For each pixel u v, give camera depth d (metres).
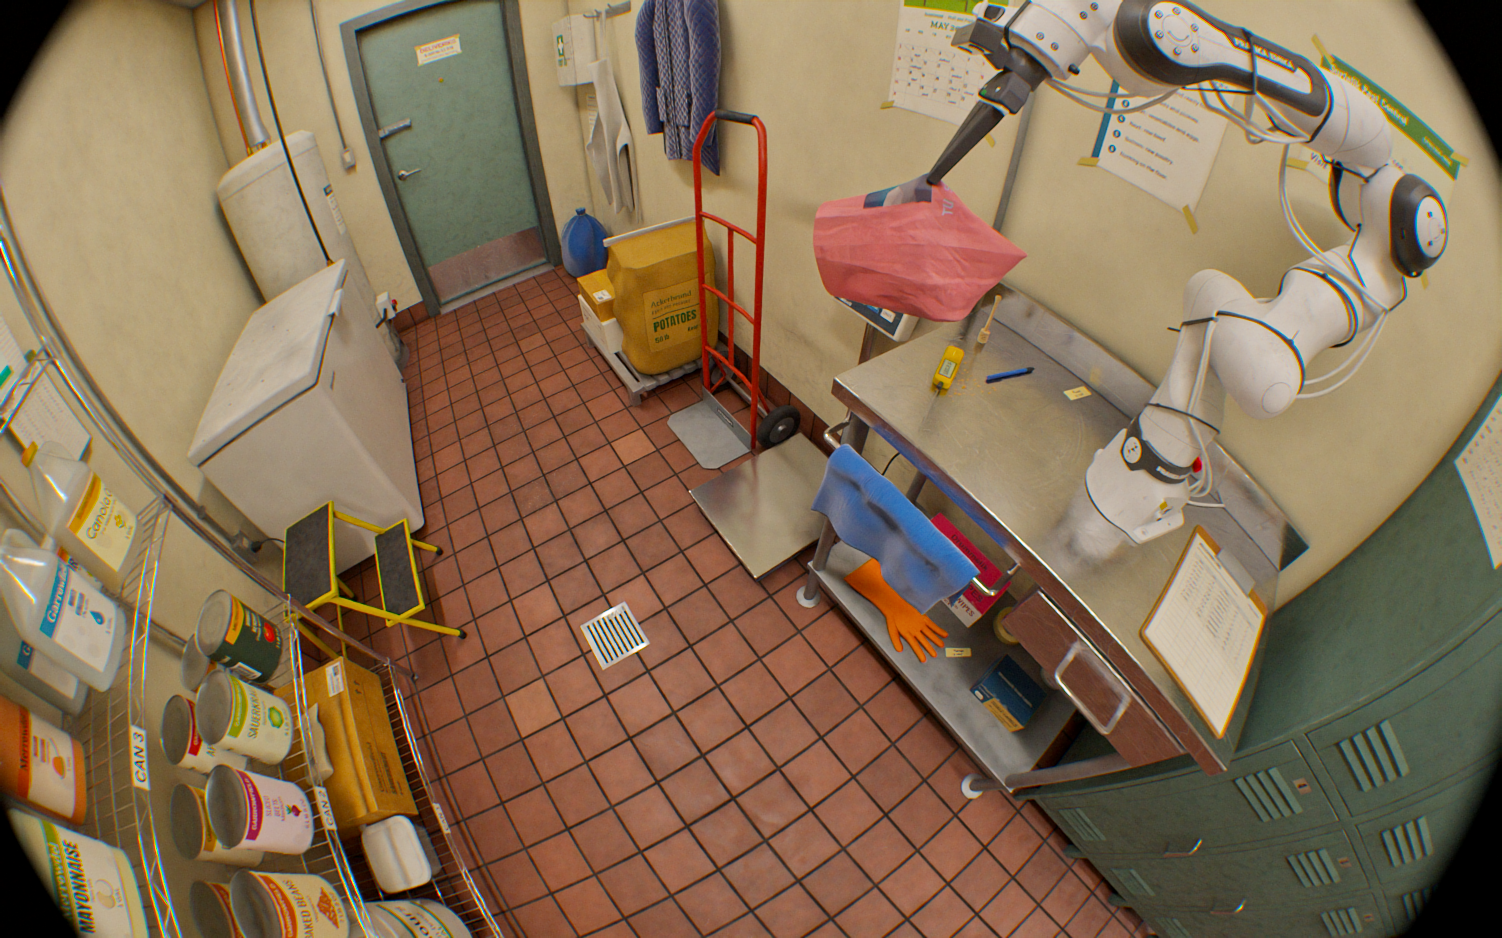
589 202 2.804
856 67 0.841
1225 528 0.539
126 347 0.486
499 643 1.308
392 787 0.768
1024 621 0.589
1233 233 0.394
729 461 1.801
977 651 1.089
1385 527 0.227
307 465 1.064
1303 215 0.260
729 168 1.463
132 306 0.502
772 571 1.469
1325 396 0.330
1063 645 0.531
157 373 0.649
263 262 1.272
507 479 1.744
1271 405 0.271
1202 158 0.376
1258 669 0.366
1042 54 0.281
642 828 0.978
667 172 1.823
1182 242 0.487
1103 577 0.506
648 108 1.468
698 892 0.863
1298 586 0.431
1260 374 0.270
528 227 2.749
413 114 1.750
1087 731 0.945
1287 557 0.444
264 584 0.650
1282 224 0.303
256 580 0.629
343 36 1.082
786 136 1.164
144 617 0.400
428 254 2.417
